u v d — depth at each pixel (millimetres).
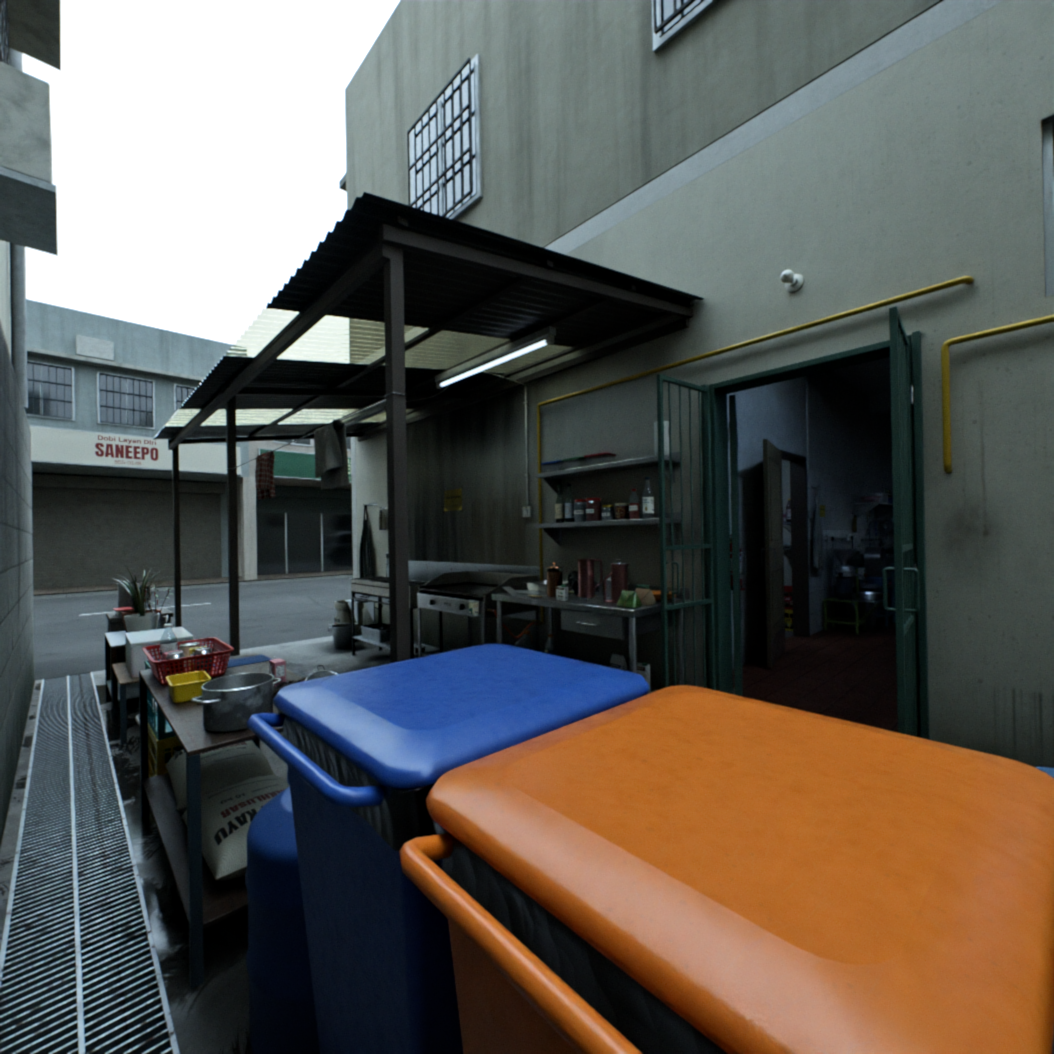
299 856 942
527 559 4140
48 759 2899
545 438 3971
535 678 956
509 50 4236
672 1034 337
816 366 2567
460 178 4710
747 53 2779
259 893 1146
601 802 508
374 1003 736
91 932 1602
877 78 2340
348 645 5648
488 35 4439
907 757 596
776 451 4930
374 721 752
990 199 2061
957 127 2134
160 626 4067
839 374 6828
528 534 4128
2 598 2274
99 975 1445
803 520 5876
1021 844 442
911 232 2253
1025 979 313
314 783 642
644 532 3305
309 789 869
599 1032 307
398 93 5618
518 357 4195
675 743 648
